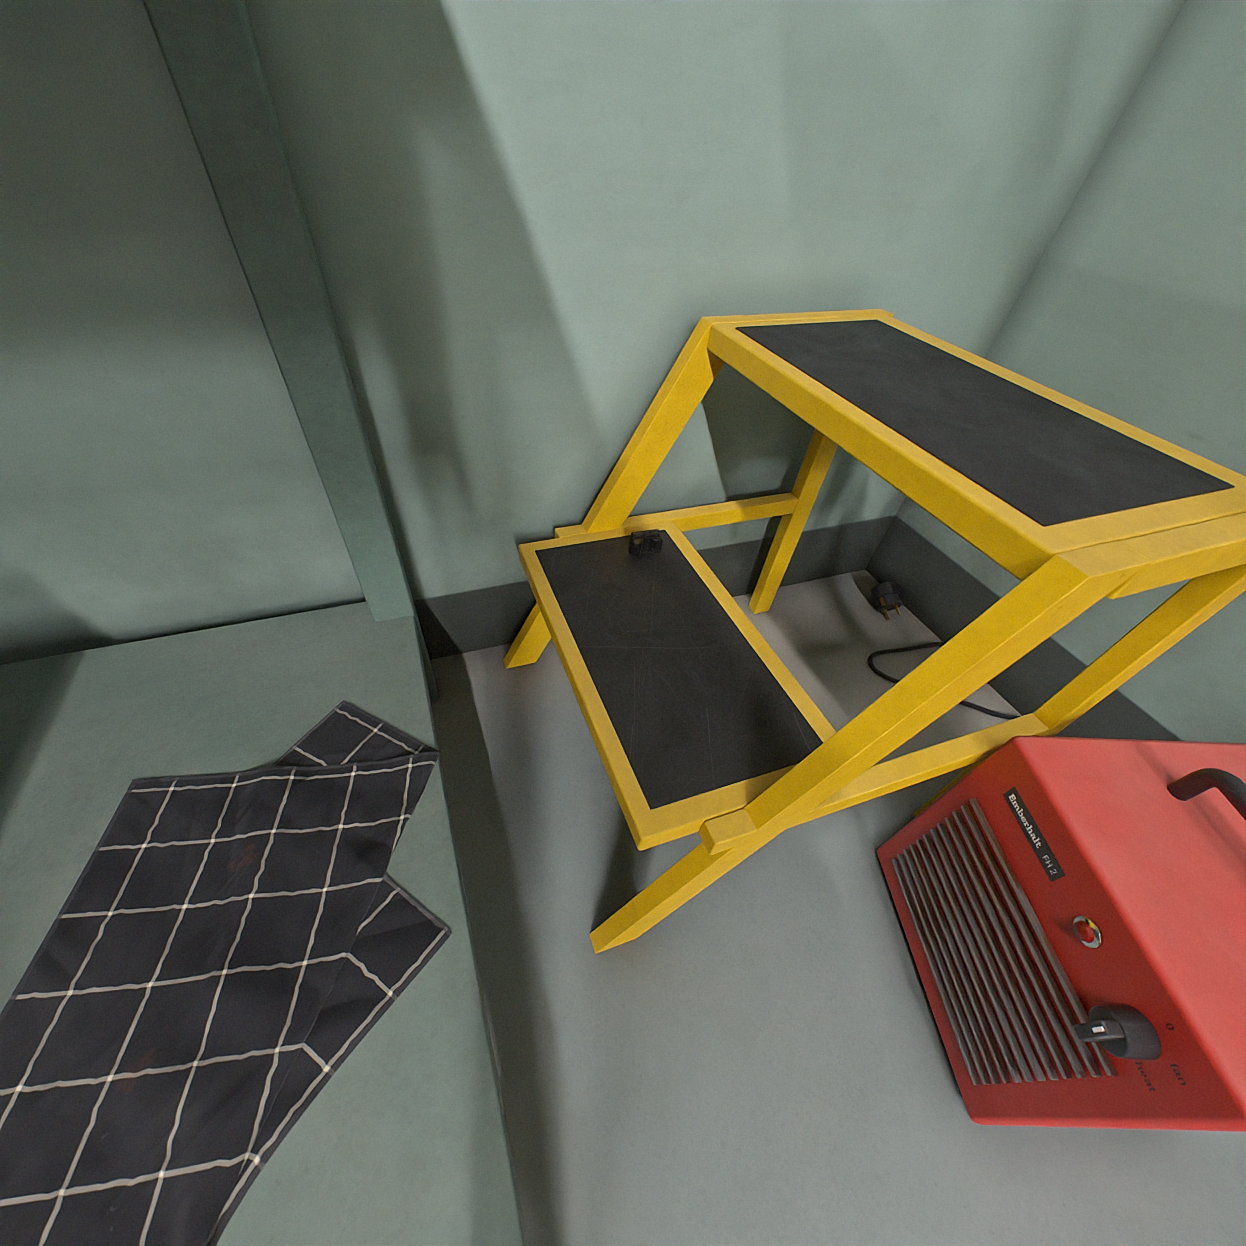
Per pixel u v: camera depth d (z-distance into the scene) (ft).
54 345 1.360
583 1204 1.398
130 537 1.760
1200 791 1.283
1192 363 1.802
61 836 1.417
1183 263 1.771
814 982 1.778
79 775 1.538
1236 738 1.902
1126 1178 1.490
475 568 2.330
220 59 0.963
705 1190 1.428
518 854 2.015
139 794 1.504
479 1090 1.111
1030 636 0.982
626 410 2.021
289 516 1.886
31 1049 1.114
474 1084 1.117
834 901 1.961
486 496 2.090
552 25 1.245
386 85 1.227
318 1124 1.062
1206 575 1.214
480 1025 1.187
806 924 1.901
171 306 1.380
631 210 1.562
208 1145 1.007
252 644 1.914
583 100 1.356
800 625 2.975
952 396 1.375
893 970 1.816
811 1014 1.716
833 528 2.959
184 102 0.985
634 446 1.976
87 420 1.495
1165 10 1.645
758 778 1.440
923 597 3.002
